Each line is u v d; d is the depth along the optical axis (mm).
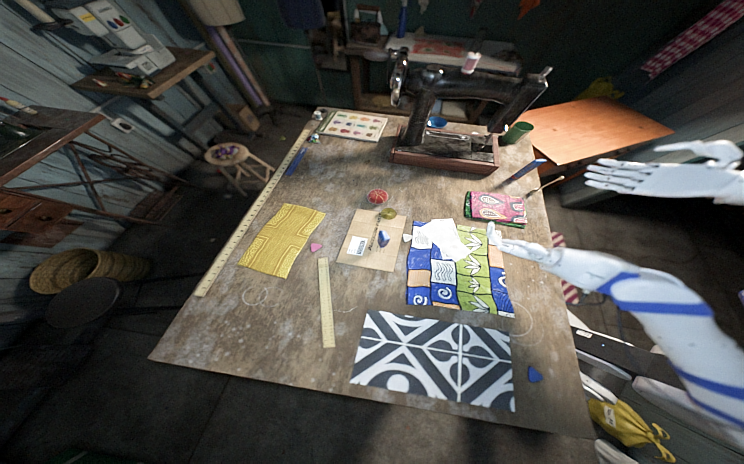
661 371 467
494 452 921
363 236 537
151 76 1059
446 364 405
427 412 981
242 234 526
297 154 685
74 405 950
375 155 696
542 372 406
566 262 353
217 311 440
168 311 1158
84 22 872
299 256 508
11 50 856
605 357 560
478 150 638
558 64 1448
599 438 956
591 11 1164
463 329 438
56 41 952
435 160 626
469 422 968
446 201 609
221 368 391
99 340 1079
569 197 1575
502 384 393
